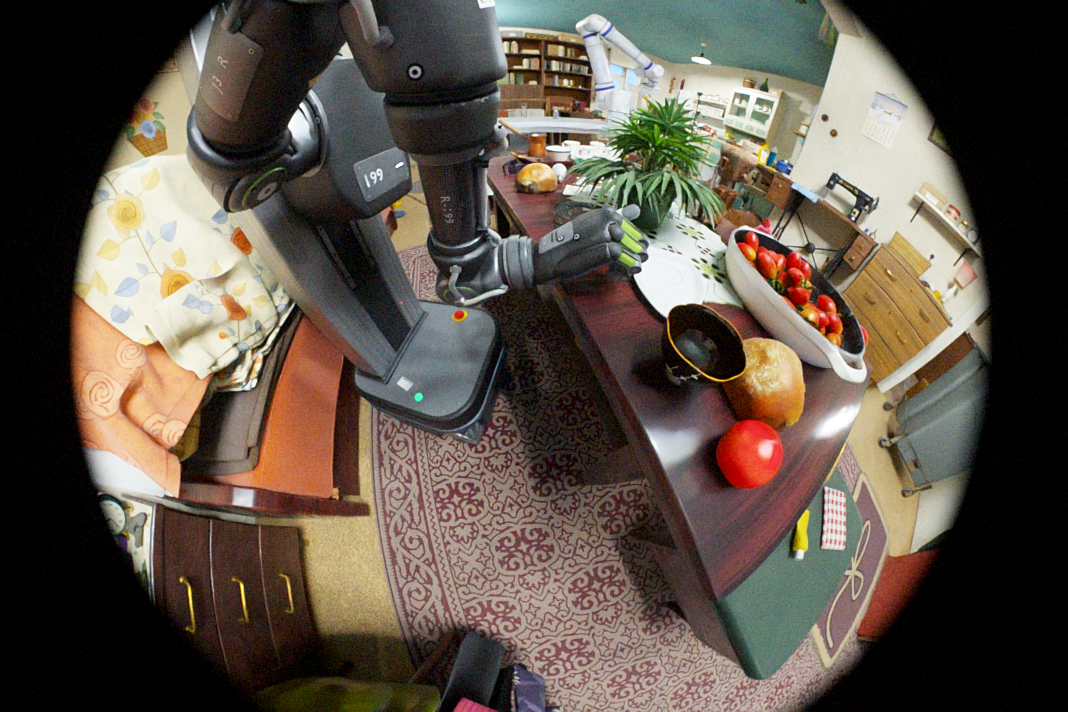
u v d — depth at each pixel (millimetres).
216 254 200
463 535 546
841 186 624
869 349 647
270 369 349
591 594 436
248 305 293
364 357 494
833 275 1003
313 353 525
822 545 149
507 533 555
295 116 109
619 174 298
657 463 162
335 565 425
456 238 186
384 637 308
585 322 247
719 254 353
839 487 206
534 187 466
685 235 386
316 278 327
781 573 155
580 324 258
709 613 198
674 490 145
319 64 51
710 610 196
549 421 769
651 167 311
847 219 618
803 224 1139
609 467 361
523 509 599
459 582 457
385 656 264
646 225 375
